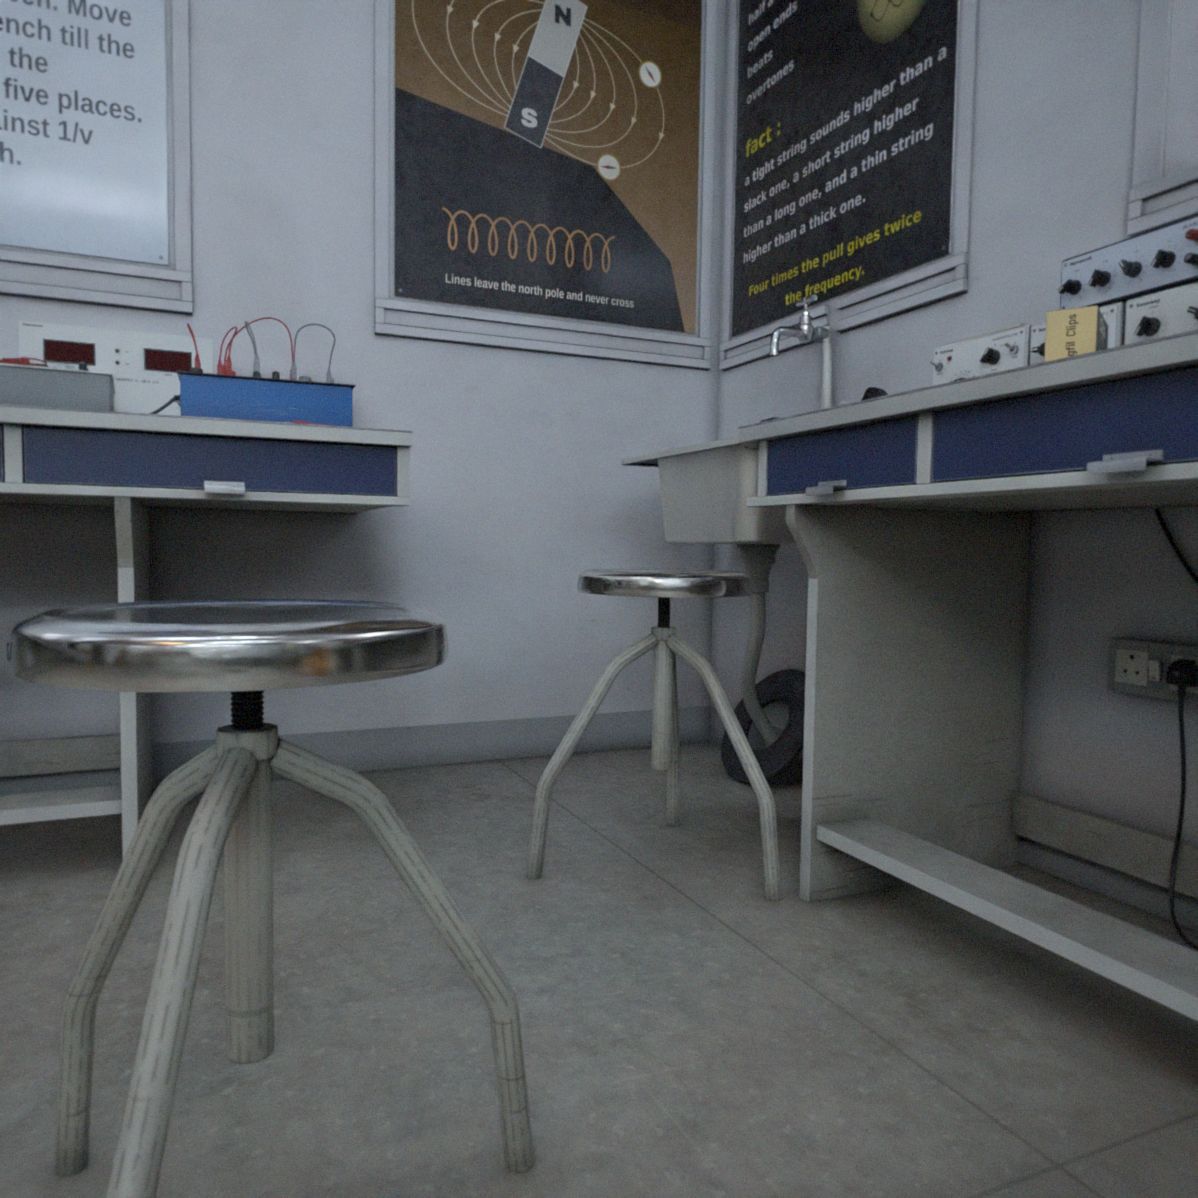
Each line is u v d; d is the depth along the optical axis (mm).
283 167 1987
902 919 1318
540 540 2282
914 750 1445
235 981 640
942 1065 945
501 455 2228
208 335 1946
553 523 2294
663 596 1367
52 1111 848
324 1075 911
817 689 1360
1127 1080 922
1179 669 1258
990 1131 838
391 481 1536
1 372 1393
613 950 1204
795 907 1357
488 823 1747
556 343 2255
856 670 1388
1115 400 857
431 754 2201
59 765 1849
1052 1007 1069
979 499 1214
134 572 1451
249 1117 843
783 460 1342
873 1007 1063
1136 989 907
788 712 2182
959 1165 791
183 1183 755
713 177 2420
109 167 1849
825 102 2023
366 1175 768
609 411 2338
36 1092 877
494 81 2161
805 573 2115
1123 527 1389
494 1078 910
